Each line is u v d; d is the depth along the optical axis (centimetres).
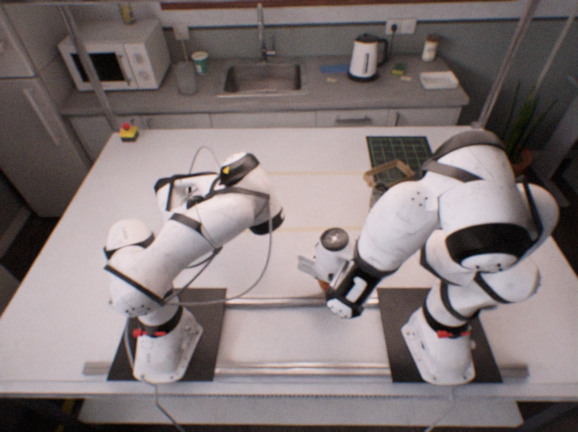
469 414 151.1
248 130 184.9
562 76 250.0
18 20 174.6
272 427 169.5
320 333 109.3
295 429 168.8
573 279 120.4
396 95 198.7
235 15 219.3
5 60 177.9
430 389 98.1
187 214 79.9
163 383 96.8
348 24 223.7
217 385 99.9
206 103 197.2
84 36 196.0
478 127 180.7
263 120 207.7
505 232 46.3
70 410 176.4
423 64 224.1
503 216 47.3
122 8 199.3
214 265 127.4
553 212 53.6
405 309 110.2
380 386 98.9
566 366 101.2
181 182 111.5
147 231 86.1
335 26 224.5
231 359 104.5
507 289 74.6
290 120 207.9
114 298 73.7
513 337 107.2
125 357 101.9
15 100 193.6
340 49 234.9
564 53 238.4
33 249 246.4
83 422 151.7
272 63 229.1
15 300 119.4
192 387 99.7
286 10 217.6
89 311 116.1
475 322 106.8
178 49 233.7
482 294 78.7
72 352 106.9
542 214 53.3
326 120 208.2
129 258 77.1
